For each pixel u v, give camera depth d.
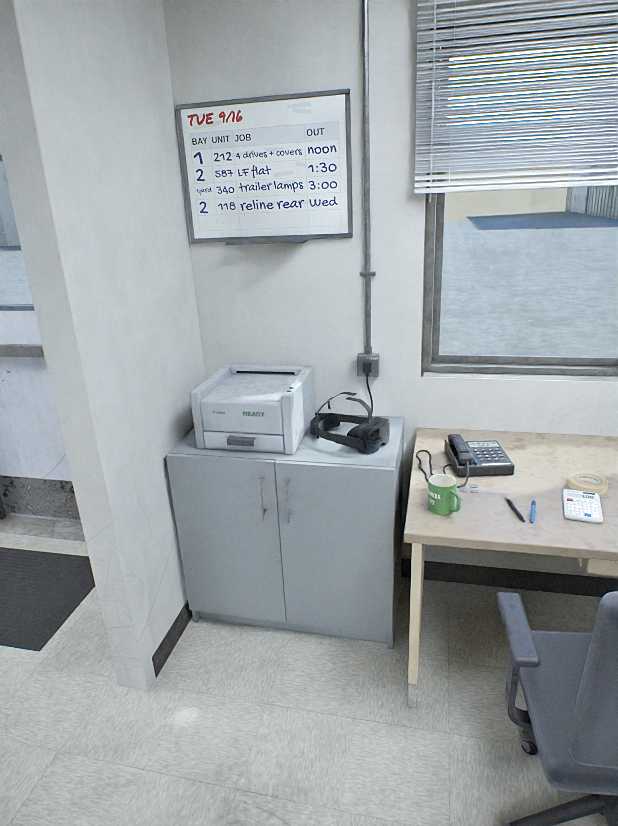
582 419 2.069
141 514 1.890
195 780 1.660
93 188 1.559
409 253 1.999
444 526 1.564
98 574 1.822
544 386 2.058
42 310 1.511
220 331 2.277
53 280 1.470
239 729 1.816
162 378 2.000
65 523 3.056
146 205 1.844
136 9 1.731
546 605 2.284
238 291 2.198
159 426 1.992
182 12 1.885
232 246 2.138
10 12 1.249
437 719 1.816
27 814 1.582
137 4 1.736
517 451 1.980
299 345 2.220
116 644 1.924
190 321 2.208
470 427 2.180
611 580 2.272
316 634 2.198
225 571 2.130
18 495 3.069
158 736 1.804
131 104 1.729
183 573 2.231
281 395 1.971
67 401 1.600
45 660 2.131
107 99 1.605
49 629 2.283
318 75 1.860
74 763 1.726
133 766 1.710
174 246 2.050
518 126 1.748
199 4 1.864
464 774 1.637
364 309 2.109
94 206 1.568
